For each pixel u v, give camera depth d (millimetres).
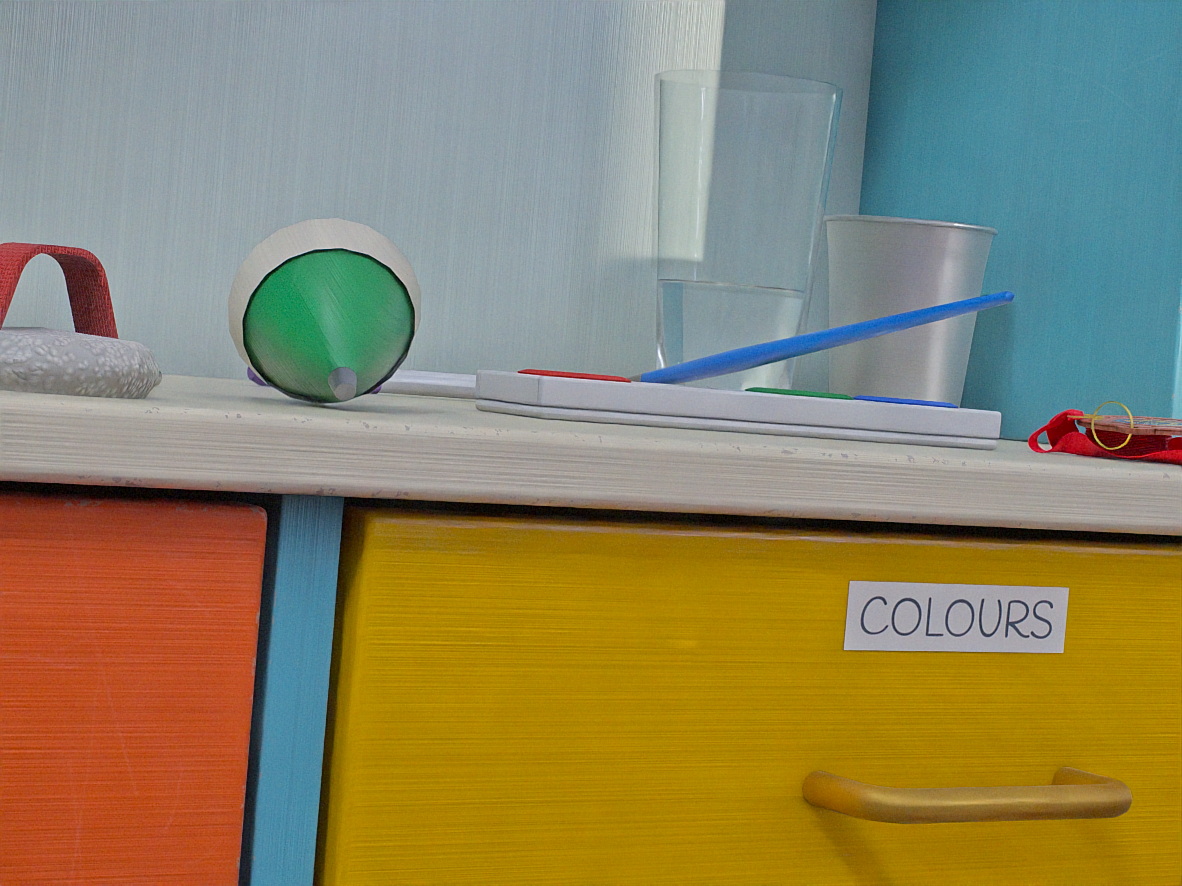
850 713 790
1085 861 845
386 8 1058
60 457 641
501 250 1094
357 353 739
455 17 1075
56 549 655
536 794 734
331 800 708
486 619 721
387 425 688
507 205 1094
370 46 1055
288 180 1041
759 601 769
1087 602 837
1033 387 1090
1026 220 1099
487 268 1091
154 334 1016
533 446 711
